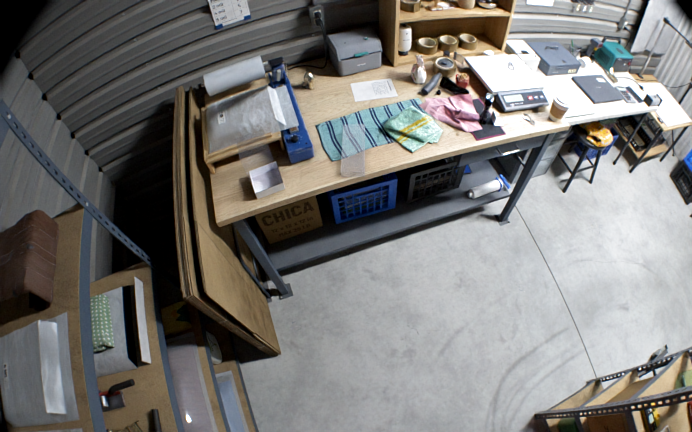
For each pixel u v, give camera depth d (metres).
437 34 1.579
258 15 1.250
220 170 1.275
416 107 1.375
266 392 1.773
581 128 1.941
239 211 1.193
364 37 1.377
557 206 2.205
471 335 1.873
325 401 1.751
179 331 1.407
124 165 1.646
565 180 2.297
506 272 2.020
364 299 1.984
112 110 1.340
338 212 1.846
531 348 1.819
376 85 1.444
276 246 1.915
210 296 0.985
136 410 0.899
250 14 1.231
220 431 1.235
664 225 2.119
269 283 2.039
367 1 1.364
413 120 1.274
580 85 1.680
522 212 2.190
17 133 0.462
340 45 1.361
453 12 1.310
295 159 1.240
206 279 0.997
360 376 1.804
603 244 2.071
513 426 1.638
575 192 2.253
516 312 1.914
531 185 2.280
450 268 2.044
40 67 0.905
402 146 1.289
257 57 1.340
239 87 1.488
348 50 1.371
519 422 1.645
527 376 1.752
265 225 1.749
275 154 1.294
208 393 1.304
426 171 1.766
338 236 1.928
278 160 1.280
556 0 1.501
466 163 1.427
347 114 1.369
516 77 1.391
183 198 1.089
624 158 2.403
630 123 2.361
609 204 2.207
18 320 0.614
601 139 1.819
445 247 2.102
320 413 1.724
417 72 1.391
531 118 1.356
